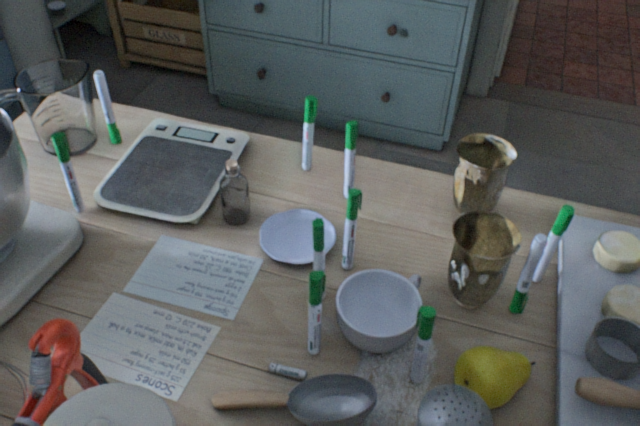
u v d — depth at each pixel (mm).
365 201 917
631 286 745
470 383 643
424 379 697
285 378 695
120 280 795
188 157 950
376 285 753
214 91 2571
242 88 2511
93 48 3013
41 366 554
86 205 898
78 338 585
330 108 2438
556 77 2897
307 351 722
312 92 2415
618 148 2496
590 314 743
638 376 681
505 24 2616
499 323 757
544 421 662
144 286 788
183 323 747
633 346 702
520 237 703
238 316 757
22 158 715
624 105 2730
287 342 730
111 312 757
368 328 737
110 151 994
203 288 788
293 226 865
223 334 737
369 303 758
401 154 2440
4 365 632
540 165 2404
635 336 695
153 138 984
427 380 696
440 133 2354
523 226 885
